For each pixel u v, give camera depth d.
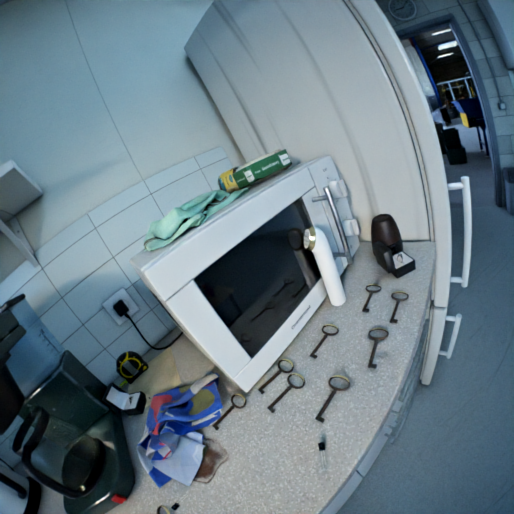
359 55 0.290
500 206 1.250
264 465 0.194
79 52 0.338
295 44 0.355
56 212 0.411
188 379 0.406
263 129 0.611
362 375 0.252
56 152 0.386
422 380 0.715
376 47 0.259
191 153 0.657
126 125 0.509
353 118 0.408
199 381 0.356
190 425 0.285
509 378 0.418
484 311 0.783
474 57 0.643
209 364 0.424
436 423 0.545
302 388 0.284
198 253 0.252
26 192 0.302
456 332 0.513
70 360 0.328
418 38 6.522
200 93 0.652
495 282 0.843
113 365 0.508
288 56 0.391
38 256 0.379
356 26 0.242
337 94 0.392
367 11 0.200
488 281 0.893
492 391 0.451
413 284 0.336
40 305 0.381
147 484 0.193
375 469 0.533
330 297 0.403
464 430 0.424
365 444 0.166
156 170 0.589
